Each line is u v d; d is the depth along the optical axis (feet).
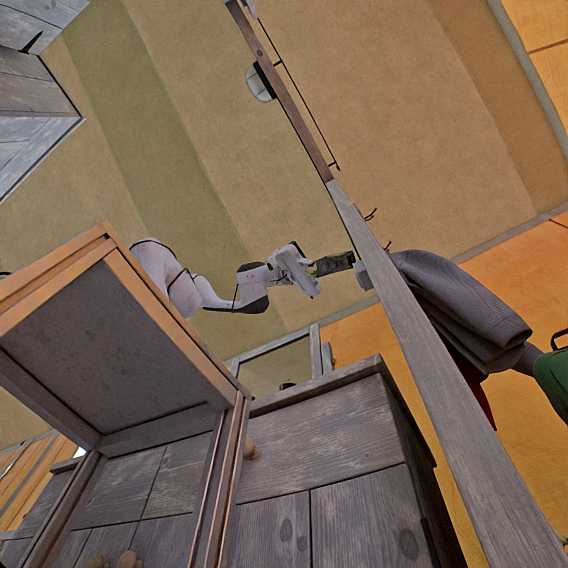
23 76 3.846
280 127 5.479
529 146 4.738
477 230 5.164
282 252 3.150
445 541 1.309
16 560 1.890
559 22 3.517
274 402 2.004
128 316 1.318
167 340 1.377
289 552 1.179
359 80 5.059
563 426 2.374
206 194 6.047
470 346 2.338
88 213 6.640
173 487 1.831
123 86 6.019
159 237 6.405
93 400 1.807
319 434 1.663
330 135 5.349
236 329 6.388
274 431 1.847
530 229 4.741
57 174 6.681
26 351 1.625
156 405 1.794
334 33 4.991
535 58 4.197
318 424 1.727
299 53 5.184
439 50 4.765
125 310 1.303
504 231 5.073
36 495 5.770
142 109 6.017
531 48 4.166
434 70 4.837
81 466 1.800
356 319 5.415
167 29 5.621
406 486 1.186
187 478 1.845
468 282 2.555
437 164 5.097
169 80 5.810
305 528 1.240
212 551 0.975
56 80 4.451
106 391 1.756
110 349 1.583
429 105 4.961
